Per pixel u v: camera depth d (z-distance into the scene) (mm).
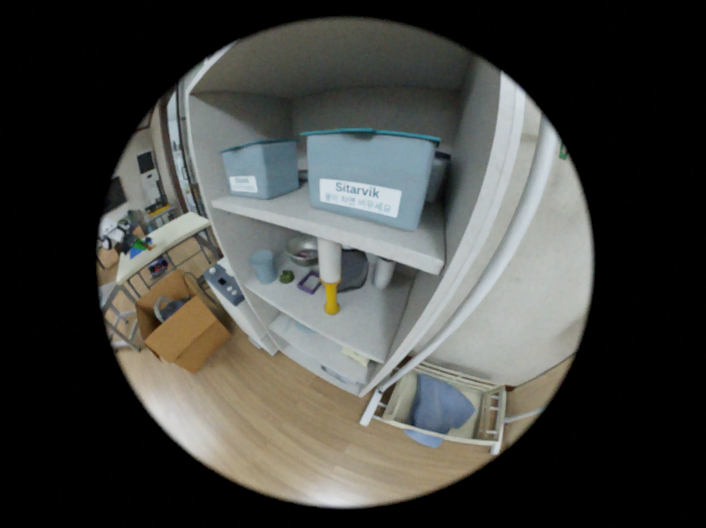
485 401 582
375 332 362
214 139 241
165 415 369
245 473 299
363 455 459
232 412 552
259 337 680
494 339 486
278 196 279
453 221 156
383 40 91
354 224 187
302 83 240
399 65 150
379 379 355
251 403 620
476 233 100
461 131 180
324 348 578
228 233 374
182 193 1614
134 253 618
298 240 588
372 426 582
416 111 259
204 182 268
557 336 301
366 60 148
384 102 275
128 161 1125
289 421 581
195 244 1826
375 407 631
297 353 794
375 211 180
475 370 636
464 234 105
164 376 559
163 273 1320
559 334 293
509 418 382
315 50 119
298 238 585
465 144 146
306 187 331
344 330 365
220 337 841
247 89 215
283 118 366
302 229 203
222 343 862
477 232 99
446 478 282
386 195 164
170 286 748
